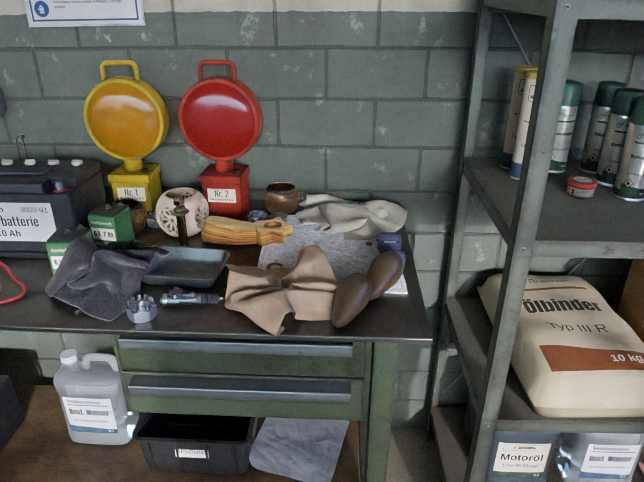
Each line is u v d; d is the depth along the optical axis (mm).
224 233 1161
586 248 939
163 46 1313
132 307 923
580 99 1320
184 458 1405
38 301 998
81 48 1323
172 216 1207
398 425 1840
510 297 988
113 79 1206
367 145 1401
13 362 1800
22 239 1141
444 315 1563
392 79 1322
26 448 1509
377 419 1060
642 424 1118
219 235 1182
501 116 1350
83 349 1758
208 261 1132
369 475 1134
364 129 1383
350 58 1305
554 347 1161
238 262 1137
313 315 945
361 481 1437
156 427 1516
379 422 1063
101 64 1208
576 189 1113
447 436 1644
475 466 1191
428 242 1519
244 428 1578
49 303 992
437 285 1581
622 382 1084
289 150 1418
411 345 1684
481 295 1475
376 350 983
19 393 1714
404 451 1743
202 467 1422
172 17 1281
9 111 1405
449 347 1681
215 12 1272
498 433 1374
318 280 1007
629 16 767
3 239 1144
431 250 1530
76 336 1735
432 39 1276
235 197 1297
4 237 1141
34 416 1623
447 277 1519
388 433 1076
